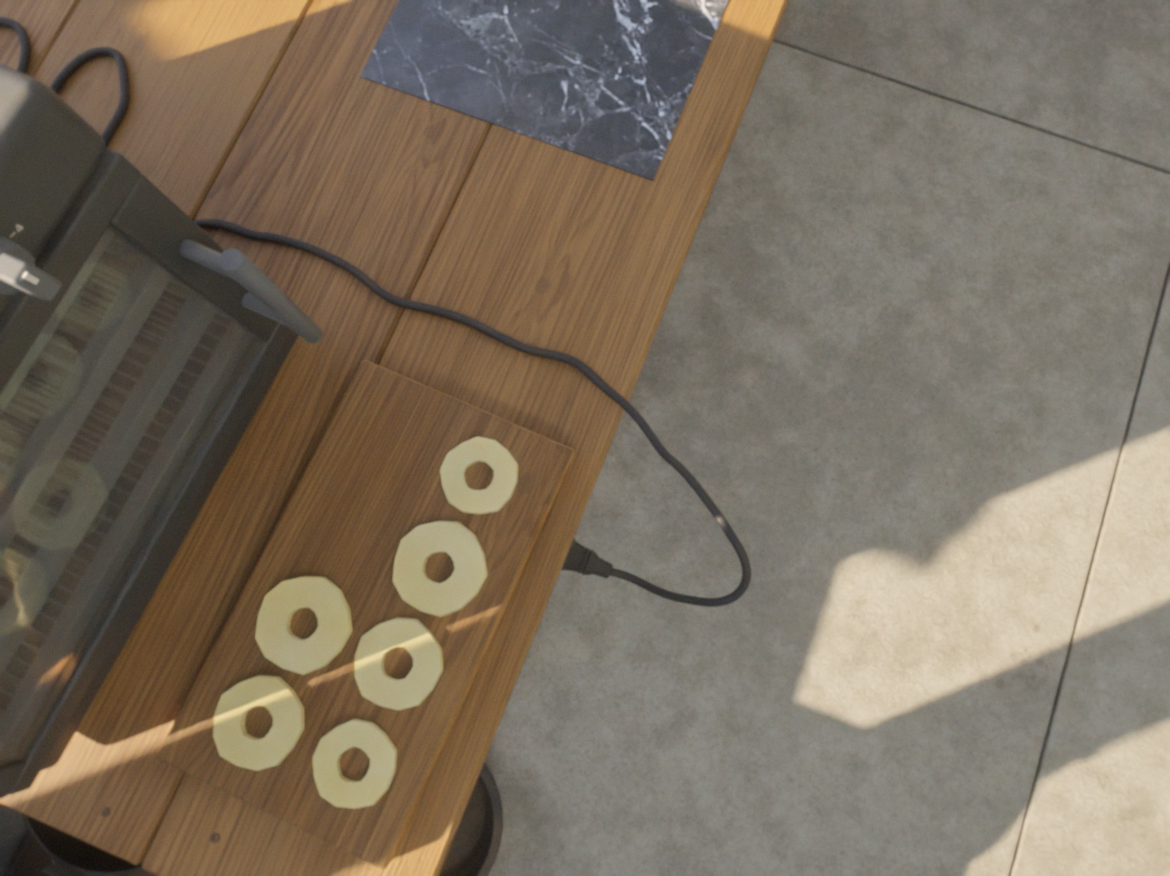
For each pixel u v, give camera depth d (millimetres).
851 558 1391
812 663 1354
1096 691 1341
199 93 623
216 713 500
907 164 1553
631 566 1391
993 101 1581
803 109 1580
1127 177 1543
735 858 1290
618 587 1383
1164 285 1504
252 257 593
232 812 511
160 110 620
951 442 1434
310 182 606
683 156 609
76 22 638
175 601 540
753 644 1361
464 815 1301
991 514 1406
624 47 628
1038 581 1381
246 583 523
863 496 1414
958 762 1319
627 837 1298
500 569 523
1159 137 1561
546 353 568
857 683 1347
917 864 1286
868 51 1607
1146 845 1290
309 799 494
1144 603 1371
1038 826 1297
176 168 610
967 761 1319
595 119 615
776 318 1487
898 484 1418
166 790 514
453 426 544
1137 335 1475
